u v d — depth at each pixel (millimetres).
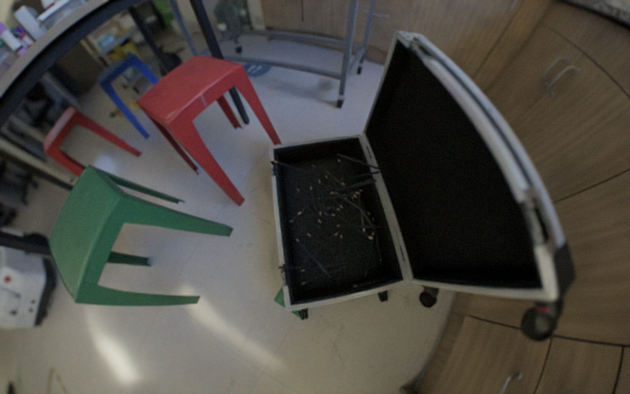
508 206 189
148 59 1140
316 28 1056
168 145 855
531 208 138
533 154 370
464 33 623
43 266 429
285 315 553
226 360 478
